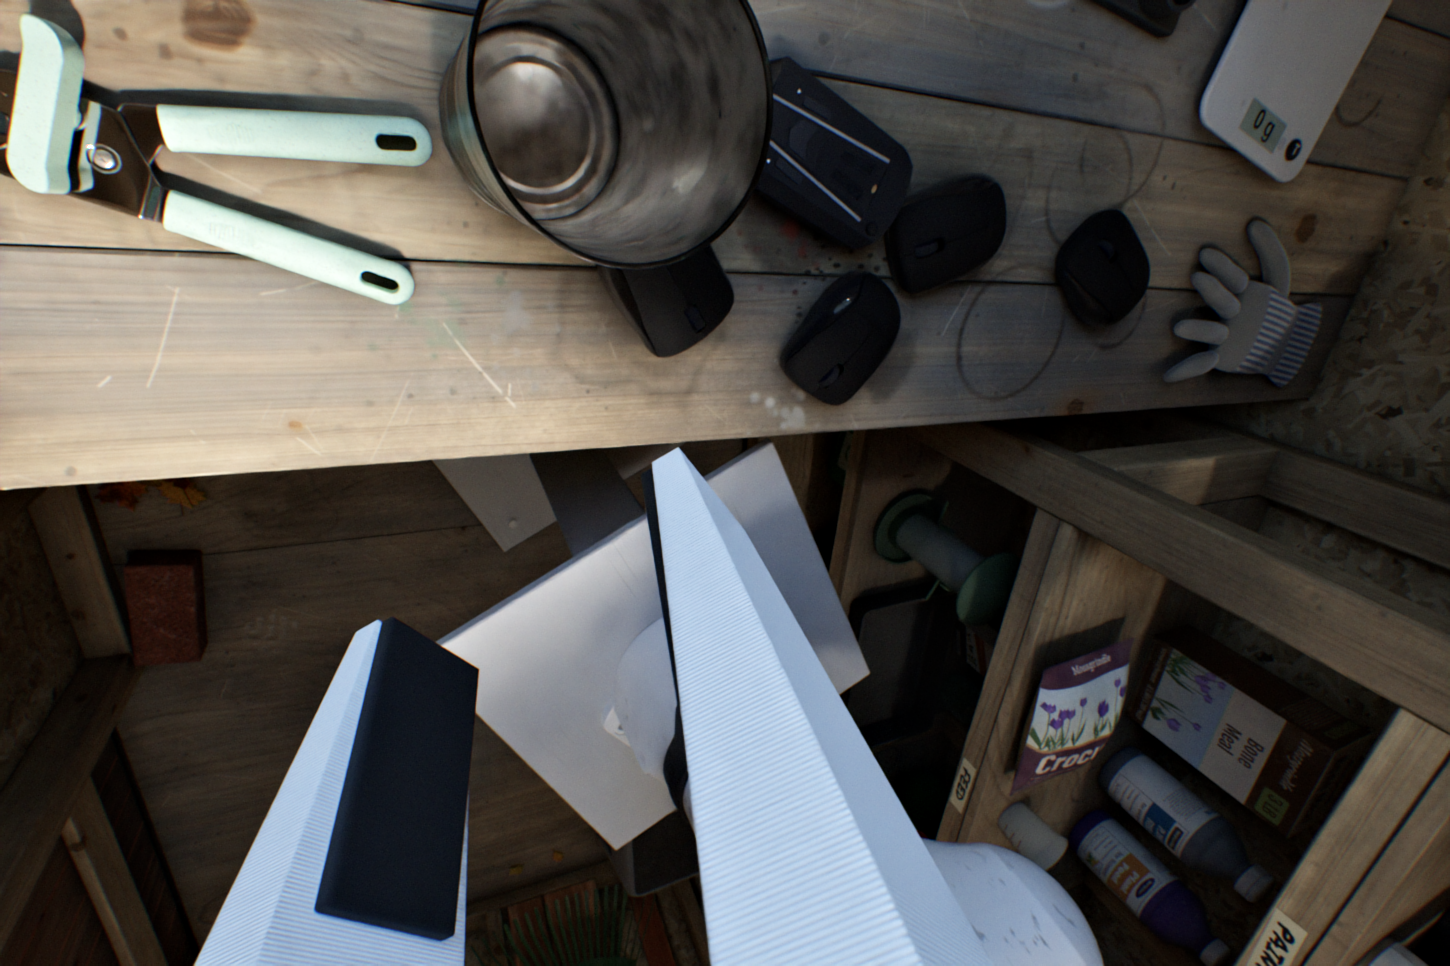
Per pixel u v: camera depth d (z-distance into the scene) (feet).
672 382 1.576
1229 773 2.731
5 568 3.153
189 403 1.213
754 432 1.724
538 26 1.182
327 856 0.200
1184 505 2.092
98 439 1.182
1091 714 2.622
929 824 4.861
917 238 1.584
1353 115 2.141
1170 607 2.911
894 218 1.515
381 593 4.406
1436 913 2.101
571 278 1.389
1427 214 2.368
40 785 3.006
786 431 1.763
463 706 0.276
